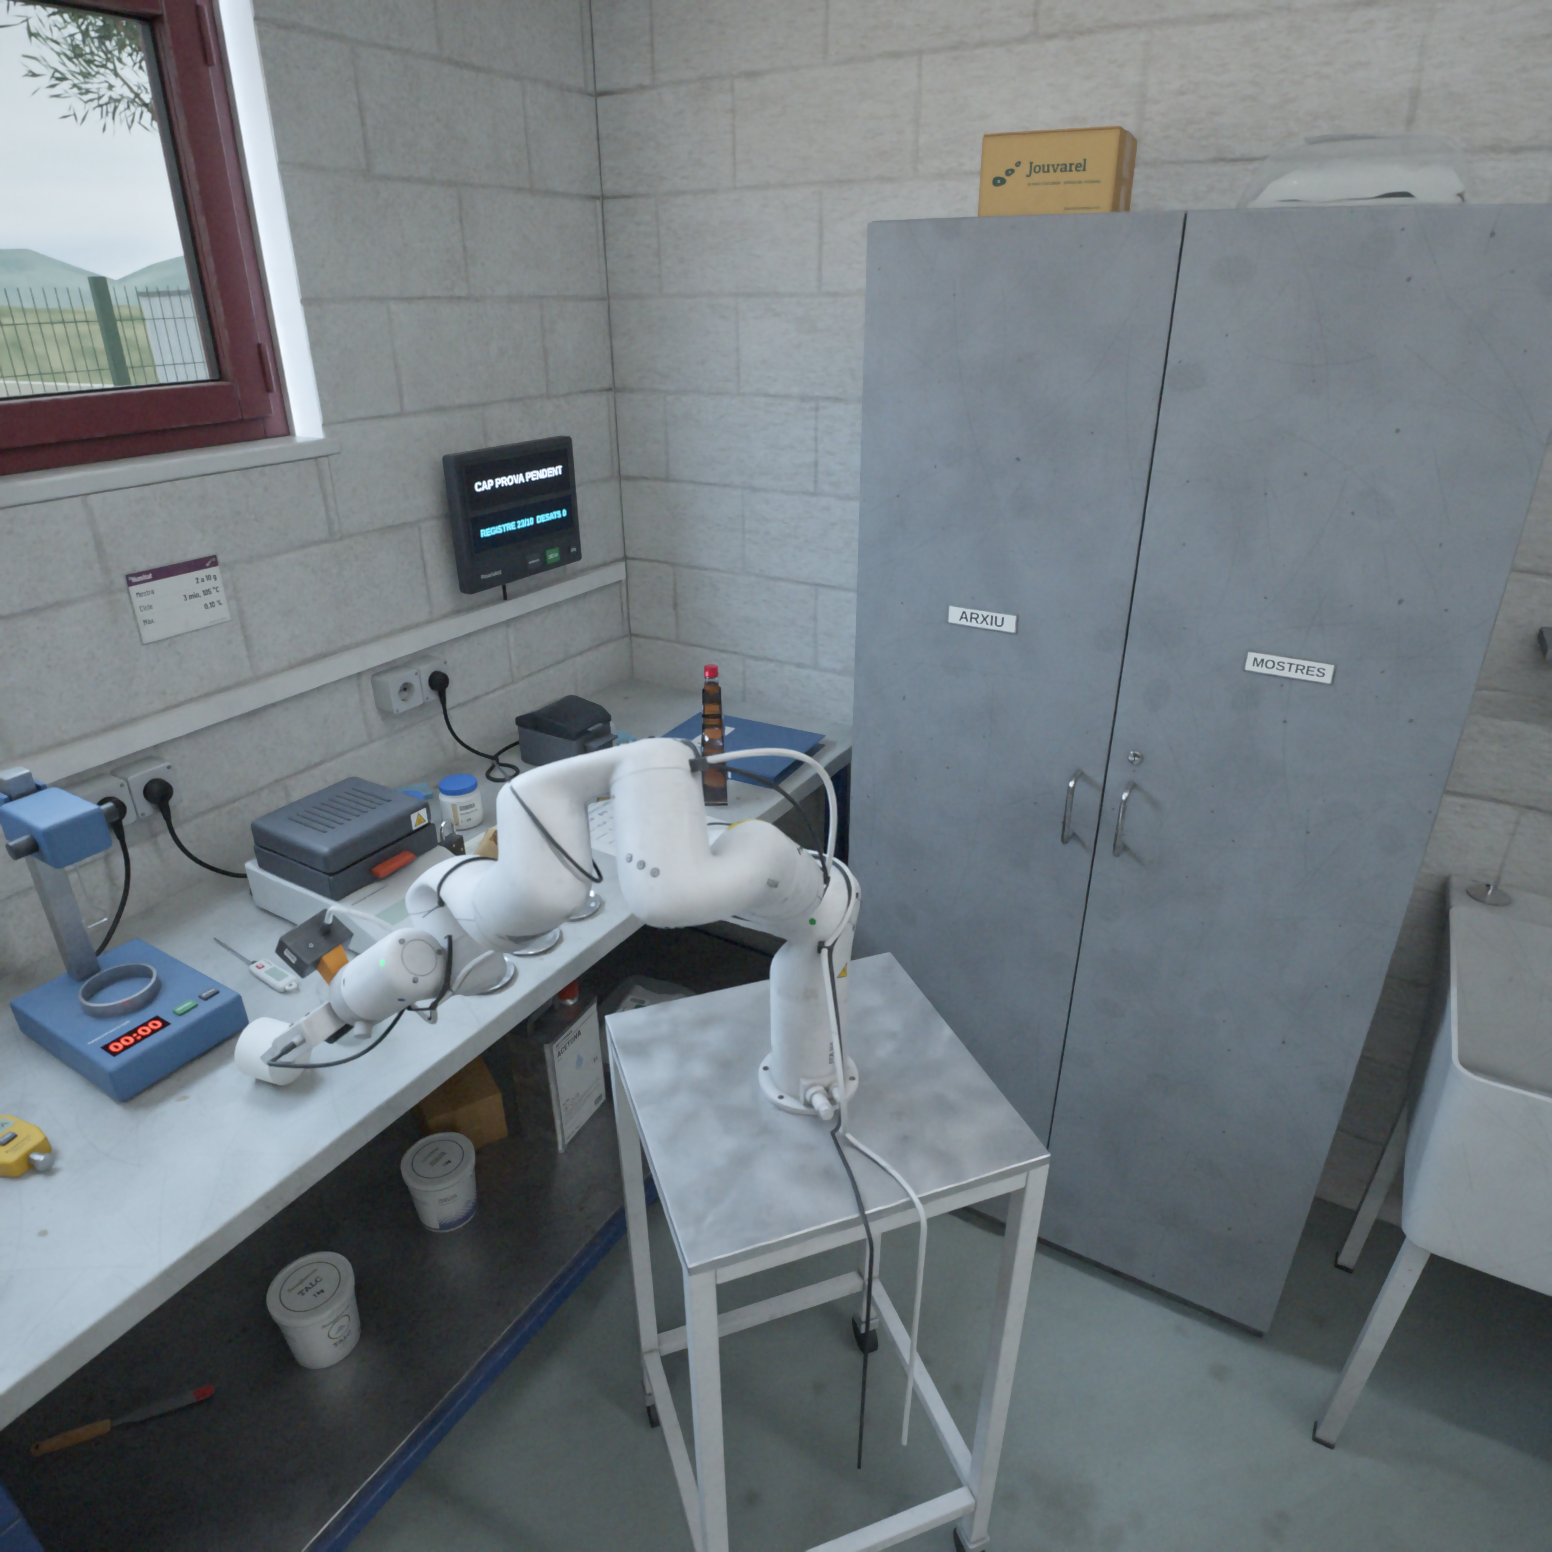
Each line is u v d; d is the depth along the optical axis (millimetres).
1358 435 1238
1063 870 1683
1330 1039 1548
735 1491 1650
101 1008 1272
